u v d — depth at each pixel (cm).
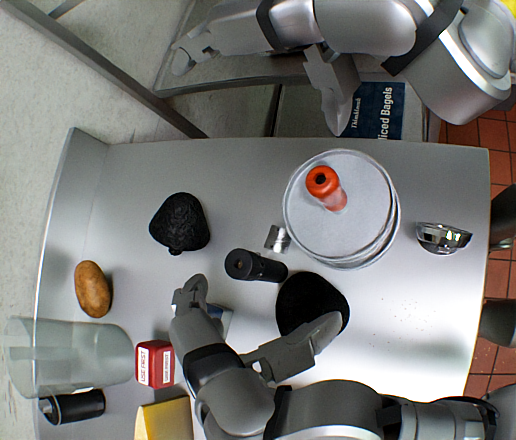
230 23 18.0
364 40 15.0
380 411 14.8
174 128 86.8
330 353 38.2
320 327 25.2
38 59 45.8
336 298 33.2
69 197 55.6
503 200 54.8
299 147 46.4
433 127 55.7
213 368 20.6
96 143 60.4
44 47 46.2
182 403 41.8
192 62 26.3
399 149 40.8
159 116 80.8
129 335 50.5
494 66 12.2
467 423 13.3
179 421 40.0
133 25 66.2
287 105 132.3
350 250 34.6
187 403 42.8
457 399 16.8
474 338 31.7
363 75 49.9
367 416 14.2
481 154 36.1
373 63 51.0
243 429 14.8
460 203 36.2
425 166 38.9
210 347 21.4
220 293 45.8
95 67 52.8
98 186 61.7
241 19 17.4
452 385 31.2
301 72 54.0
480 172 35.8
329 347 38.5
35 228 51.3
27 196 49.1
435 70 14.0
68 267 56.1
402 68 15.4
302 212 37.6
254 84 59.3
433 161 38.6
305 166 38.3
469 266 34.1
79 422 51.5
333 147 44.4
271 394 17.4
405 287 36.7
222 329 35.5
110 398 49.4
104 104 63.8
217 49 21.7
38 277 49.5
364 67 51.5
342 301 33.3
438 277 35.4
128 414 47.2
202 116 97.8
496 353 95.3
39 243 51.4
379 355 35.9
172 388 45.2
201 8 72.7
